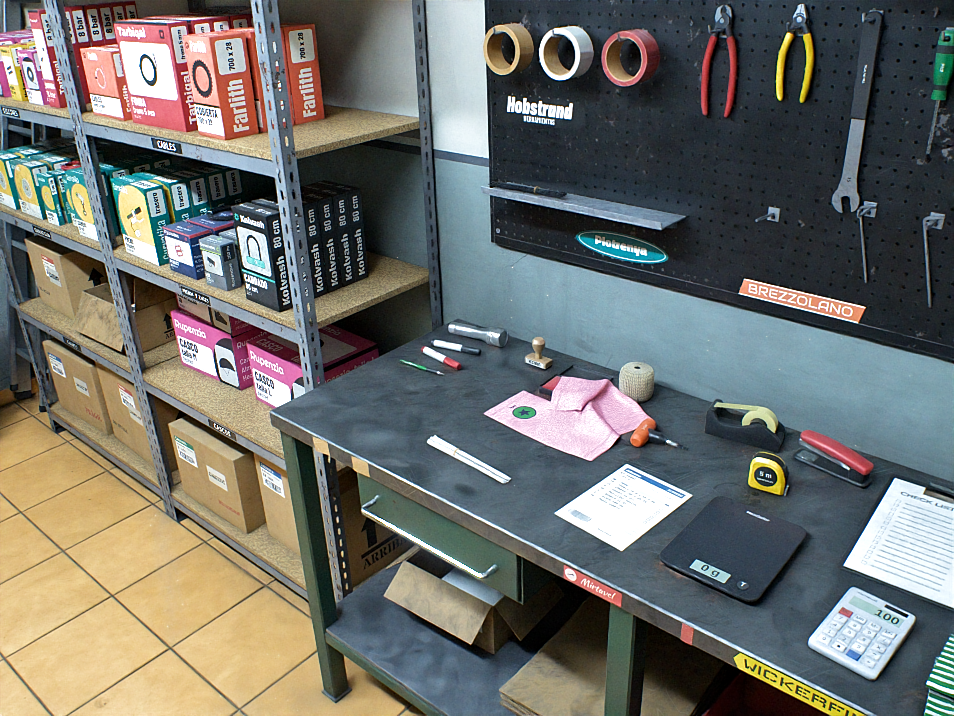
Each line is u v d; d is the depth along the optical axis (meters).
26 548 2.806
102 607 2.544
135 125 2.116
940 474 1.545
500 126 1.909
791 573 1.319
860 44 1.353
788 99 1.463
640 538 1.410
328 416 1.804
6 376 3.693
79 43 2.395
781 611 1.246
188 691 2.245
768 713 1.801
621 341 1.929
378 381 1.940
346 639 2.055
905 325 1.472
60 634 2.444
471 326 2.118
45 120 2.458
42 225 2.767
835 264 1.516
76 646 2.400
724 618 1.238
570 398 1.802
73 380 3.236
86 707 2.202
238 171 2.447
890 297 1.472
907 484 1.510
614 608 1.345
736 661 1.194
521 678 1.845
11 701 2.222
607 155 1.750
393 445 1.694
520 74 1.820
